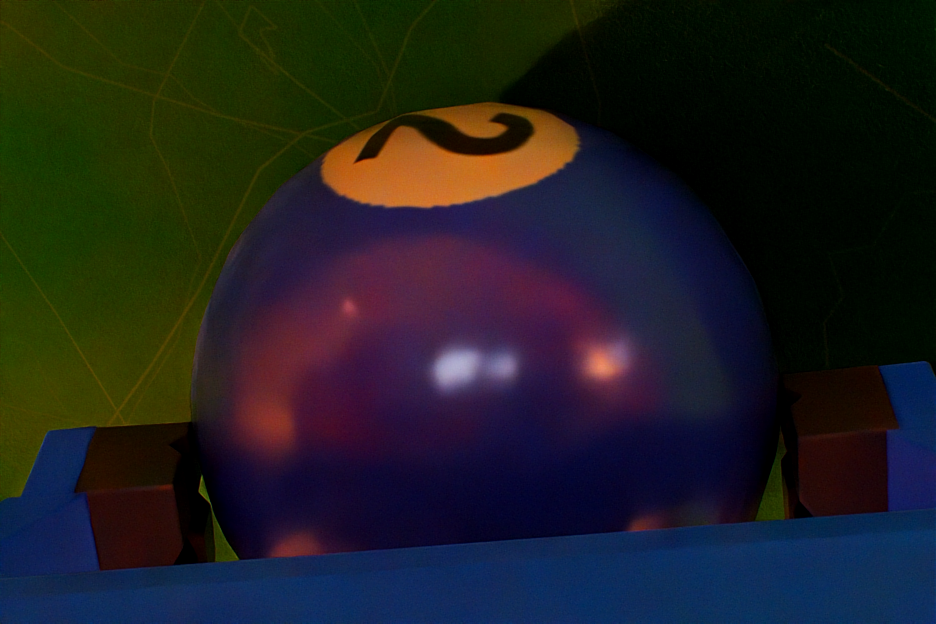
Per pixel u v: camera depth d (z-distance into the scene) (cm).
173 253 27.3
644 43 24.2
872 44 23.4
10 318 28.5
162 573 18.7
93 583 18.6
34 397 28.9
